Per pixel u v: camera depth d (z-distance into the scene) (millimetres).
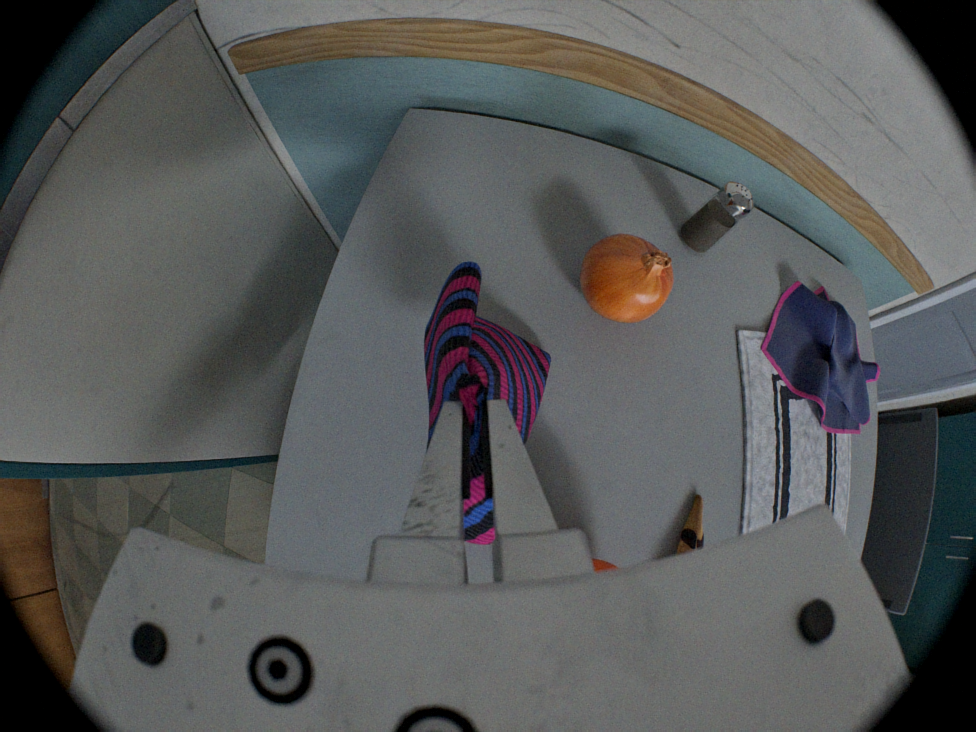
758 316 276
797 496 234
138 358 276
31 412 116
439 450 82
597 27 203
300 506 218
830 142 195
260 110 340
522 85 288
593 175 295
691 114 250
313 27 214
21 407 103
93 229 169
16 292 88
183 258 322
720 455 244
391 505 224
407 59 267
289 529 214
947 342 310
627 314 218
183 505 839
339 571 210
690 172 340
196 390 398
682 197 300
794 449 244
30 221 85
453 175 285
